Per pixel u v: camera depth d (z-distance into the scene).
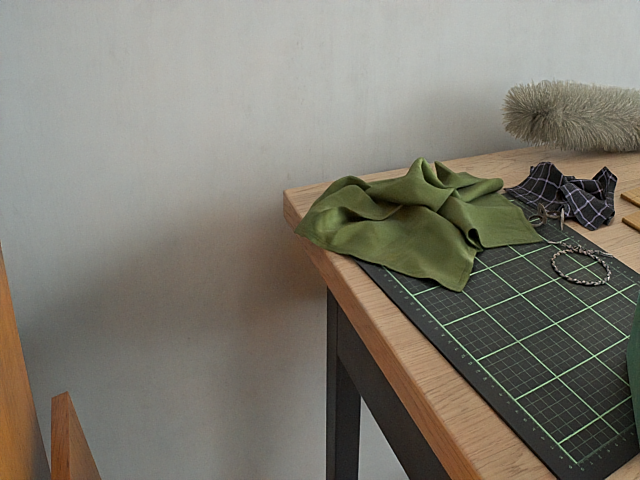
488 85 0.924
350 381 0.828
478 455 0.424
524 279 0.610
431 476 0.579
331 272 0.651
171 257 0.816
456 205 0.688
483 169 0.850
